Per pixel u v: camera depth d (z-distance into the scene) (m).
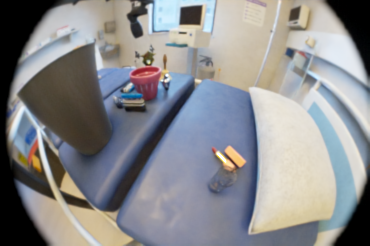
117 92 0.508
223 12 0.986
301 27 0.404
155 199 0.217
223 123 0.407
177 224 0.182
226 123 0.408
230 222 0.186
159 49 1.766
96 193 0.188
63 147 0.242
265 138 0.263
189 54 1.248
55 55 0.570
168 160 0.291
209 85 0.611
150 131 0.372
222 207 0.214
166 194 0.229
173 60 1.872
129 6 1.073
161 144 0.327
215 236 0.163
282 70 1.084
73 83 0.129
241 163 0.270
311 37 0.307
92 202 0.170
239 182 0.259
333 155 0.193
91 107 0.205
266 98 0.360
